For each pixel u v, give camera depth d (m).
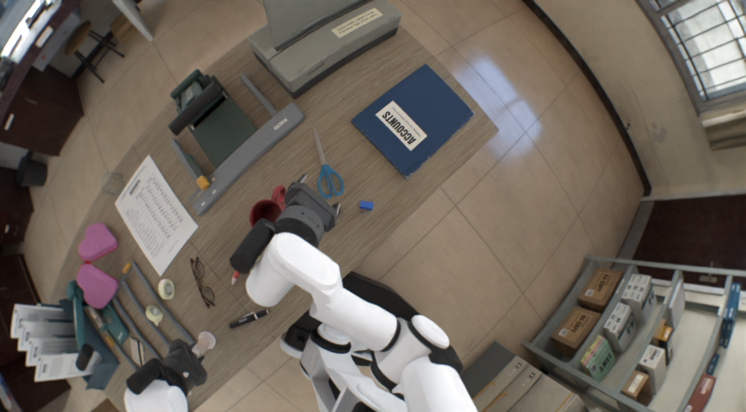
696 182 1.340
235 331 0.600
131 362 0.498
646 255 1.549
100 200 0.507
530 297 1.641
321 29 0.553
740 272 0.473
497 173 1.602
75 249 0.469
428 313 1.494
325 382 0.692
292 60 0.539
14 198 0.593
